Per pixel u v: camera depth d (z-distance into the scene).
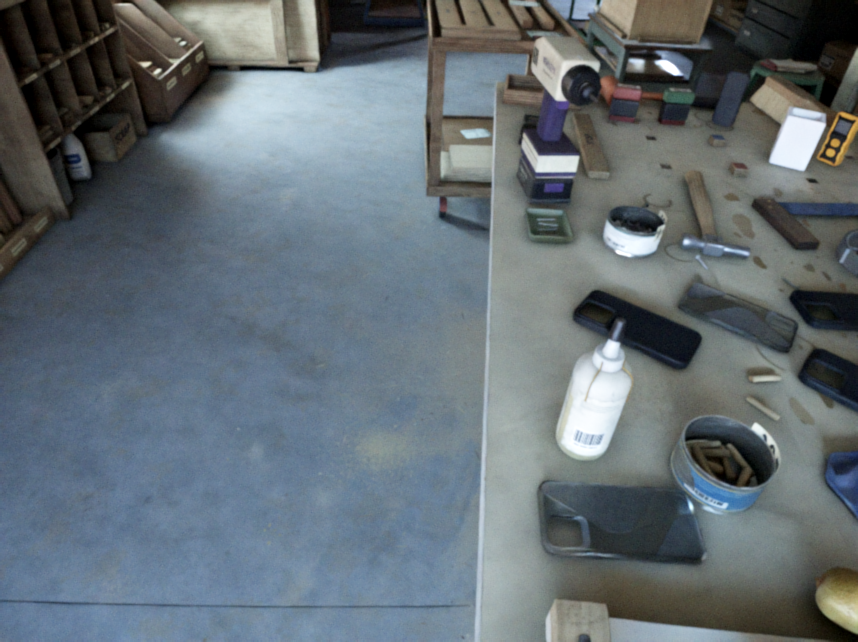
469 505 1.487
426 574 1.339
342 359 1.891
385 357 1.907
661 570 0.483
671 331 0.712
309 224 2.550
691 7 3.643
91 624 1.212
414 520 1.447
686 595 0.466
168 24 3.814
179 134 3.285
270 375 1.821
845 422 0.621
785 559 0.493
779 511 0.531
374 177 2.937
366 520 1.442
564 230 0.910
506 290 0.786
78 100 2.551
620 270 0.836
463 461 1.595
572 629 0.403
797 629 0.446
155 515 1.424
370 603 1.281
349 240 2.460
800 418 0.623
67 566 1.309
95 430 1.620
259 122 3.464
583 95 0.789
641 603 0.460
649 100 1.448
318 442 1.625
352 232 2.511
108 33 2.777
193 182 2.824
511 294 0.780
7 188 2.392
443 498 1.500
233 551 1.361
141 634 1.203
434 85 2.213
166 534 1.386
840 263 0.879
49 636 1.187
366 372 1.849
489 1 2.726
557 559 0.488
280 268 2.279
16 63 2.245
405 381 1.825
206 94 3.824
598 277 0.820
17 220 2.394
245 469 1.544
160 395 1.735
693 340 0.701
